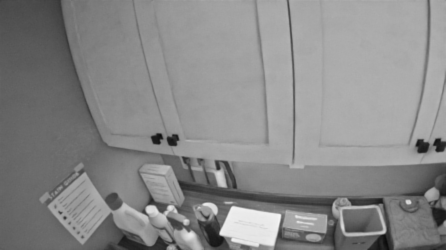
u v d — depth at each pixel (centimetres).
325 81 35.4
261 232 61.1
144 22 39.6
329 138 40.6
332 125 39.1
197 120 49.0
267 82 38.4
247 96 42.0
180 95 47.0
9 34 30.0
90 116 66.3
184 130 51.9
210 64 41.0
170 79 45.7
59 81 52.1
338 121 38.2
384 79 31.2
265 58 36.2
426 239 39.7
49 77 48.0
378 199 70.2
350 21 28.8
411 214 51.9
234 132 47.4
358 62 31.6
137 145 60.8
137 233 66.4
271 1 30.9
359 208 57.9
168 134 53.5
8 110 33.5
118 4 38.9
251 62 38.2
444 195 65.5
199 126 49.7
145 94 49.3
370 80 32.3
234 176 100.2
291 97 38.3
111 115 59.6
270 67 36.8
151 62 44.1
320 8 28.9
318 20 30.0
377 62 30.3
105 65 50.2
